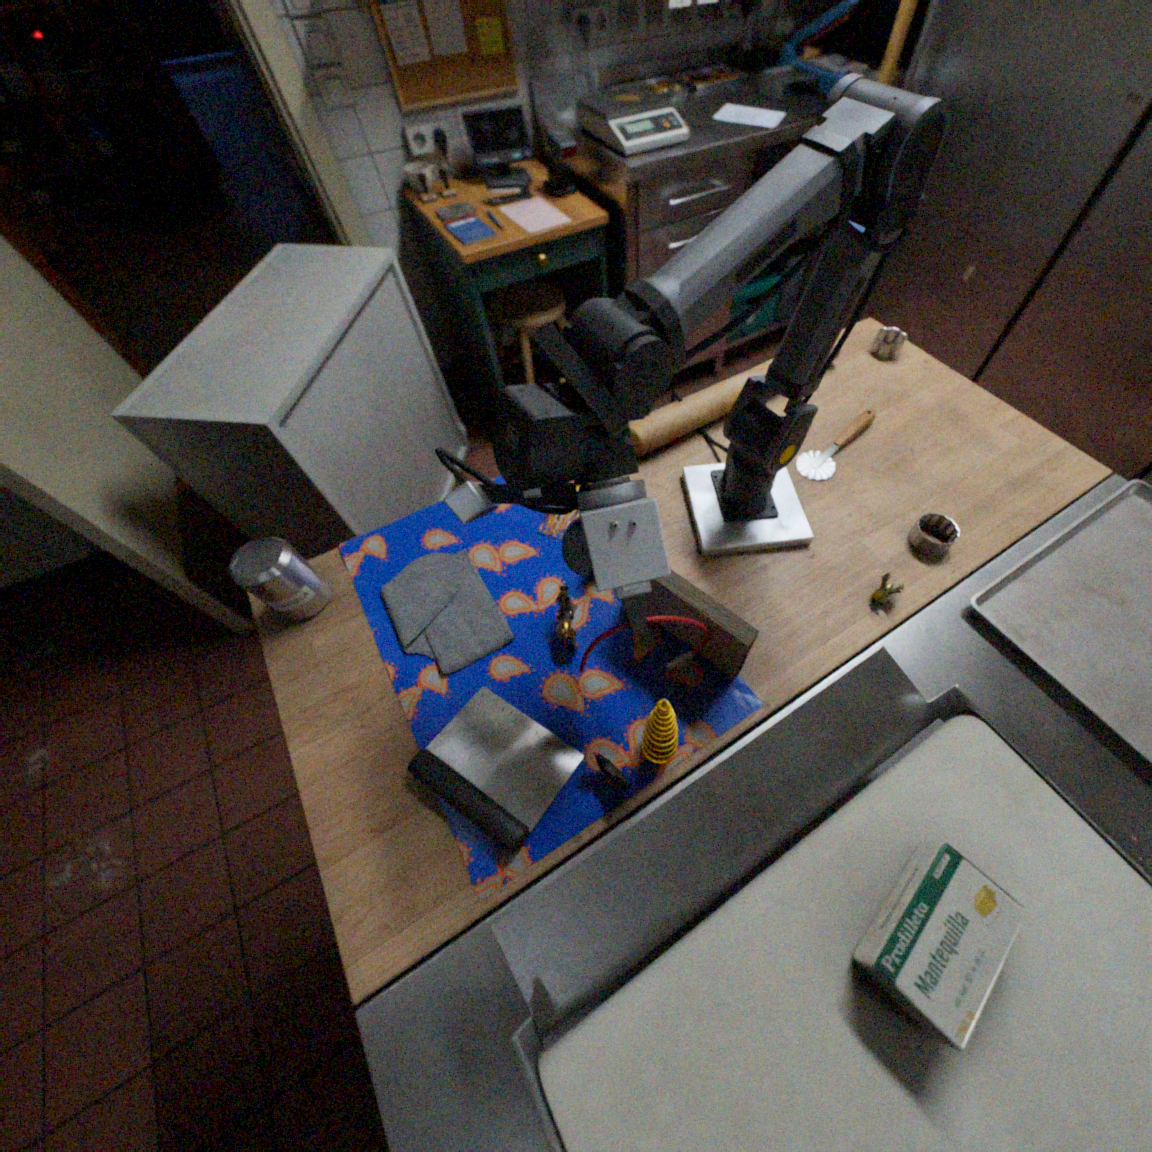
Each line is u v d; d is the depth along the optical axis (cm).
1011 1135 30.0
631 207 153.5
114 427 139.3
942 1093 31.0
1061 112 135.4
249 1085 105.3
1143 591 66.0
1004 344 173.3
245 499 126.9
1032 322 163.3
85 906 122.2
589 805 52.0
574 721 56.7
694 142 151.5
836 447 79.3
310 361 115.2
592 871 39.8
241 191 341.8
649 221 158.9
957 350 187.6
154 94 331.0
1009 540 70.7
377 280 138.0
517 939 37.6
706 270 35.9
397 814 51.6
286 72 134.4
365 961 45.1
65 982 114.3
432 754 53.0
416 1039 42.3
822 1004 33.2
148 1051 108.1
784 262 213.2
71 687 152.1
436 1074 41.1
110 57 332.2
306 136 145.0
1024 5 132.1
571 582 66.7
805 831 50.8
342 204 160.2
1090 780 53.5
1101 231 139.6
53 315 136.4
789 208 36.1
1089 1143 29.8
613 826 52.5
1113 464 162.6
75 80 316.3
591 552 39.5
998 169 152.5
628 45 172.4
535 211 157.3
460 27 146.0
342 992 113.5
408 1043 42.2
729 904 37.2
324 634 62.7
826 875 37.2
